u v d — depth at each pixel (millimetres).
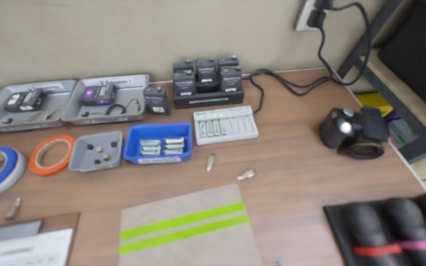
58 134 508
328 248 343
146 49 532
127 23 469
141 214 384
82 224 377
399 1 452
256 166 440
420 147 437
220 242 352
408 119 459
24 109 544
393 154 448
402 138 743
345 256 328
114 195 409
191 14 467
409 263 318
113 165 433
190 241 354
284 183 414
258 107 532
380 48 585
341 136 421
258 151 462
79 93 557
